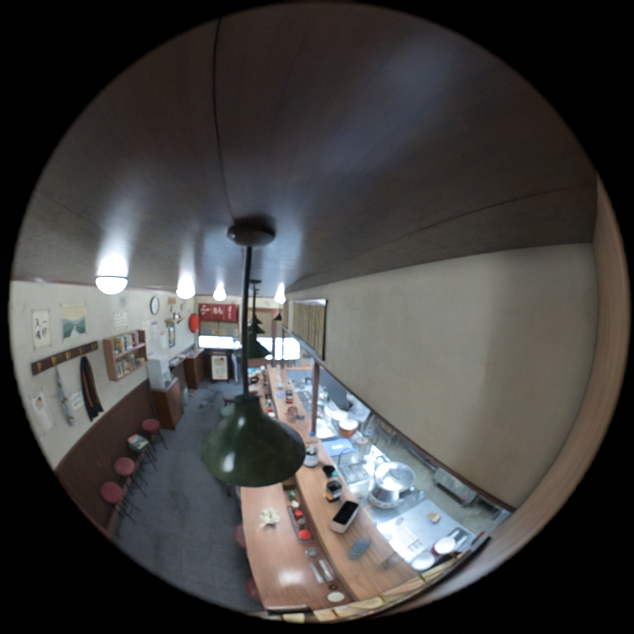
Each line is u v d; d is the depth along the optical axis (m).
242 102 0.069
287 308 2.686
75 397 0.527
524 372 0.212
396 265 0.574
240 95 0.061
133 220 0.203
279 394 2.285
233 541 0.718
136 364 1.755
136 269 0.633
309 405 2.194
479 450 0.260
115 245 0.285
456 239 0.286
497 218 0.170
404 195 0.190
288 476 0.287
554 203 0.071
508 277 0.262
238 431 0.317
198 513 0.925
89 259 0.318
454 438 0.341
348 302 0.977
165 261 0.548
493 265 0.296
